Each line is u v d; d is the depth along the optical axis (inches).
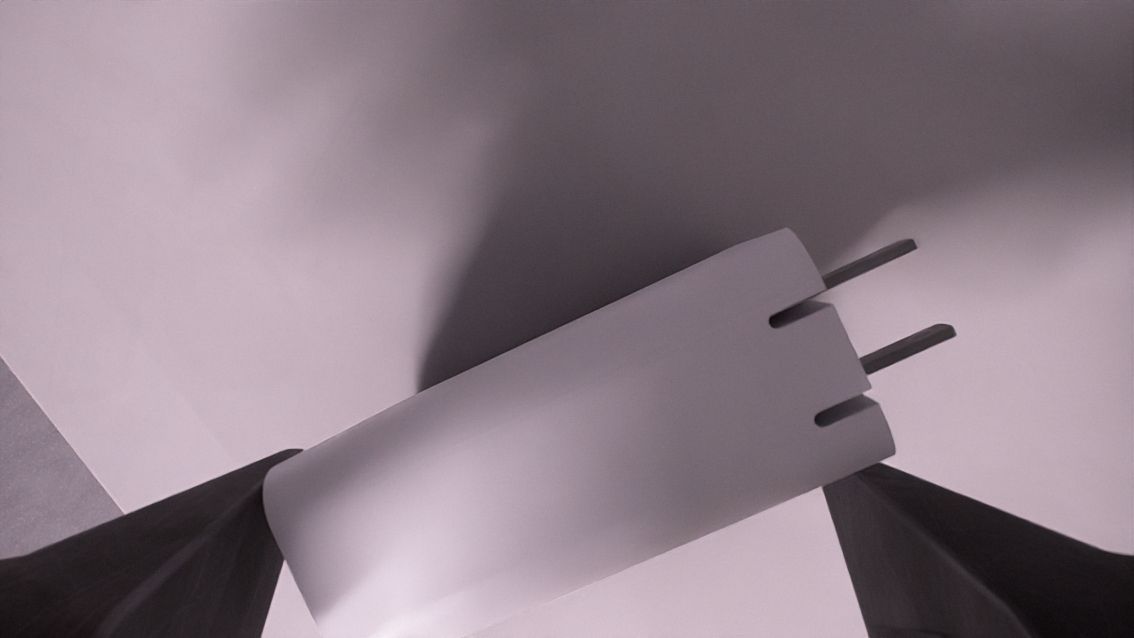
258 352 7.18
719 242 6.70
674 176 6.71
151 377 7.31
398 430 4.14
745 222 6.67
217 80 7.08
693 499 3.93
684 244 6.73
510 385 4.04
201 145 7.13
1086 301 6.42
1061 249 6.42
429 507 4.07
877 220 6.56
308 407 7.16
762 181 6.64
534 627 7.06
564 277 6.86
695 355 3.88
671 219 6.73
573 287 6.85
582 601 7.01
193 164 7.15
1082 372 6.46
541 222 6.85
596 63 6.72
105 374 7.35
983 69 6.40
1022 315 6.48
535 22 6.76
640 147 6.73
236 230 7.14
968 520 3.74
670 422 3.91
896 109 6.49
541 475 4.00
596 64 6.72
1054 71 6.35
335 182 7.02
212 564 3.70
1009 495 6.58
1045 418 6.51
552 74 6.77
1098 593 2.99
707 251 6.72
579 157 6.78
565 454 3.98
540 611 7.05
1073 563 3.26
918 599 3.65
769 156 6.62
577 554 4.01
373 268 7.03
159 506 3.99
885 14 6.46
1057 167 6.39
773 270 3.86
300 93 7.00
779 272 3.85
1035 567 3.22
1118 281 6.39
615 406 3.94
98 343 7.34
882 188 6.54
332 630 4.16
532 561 4.03
